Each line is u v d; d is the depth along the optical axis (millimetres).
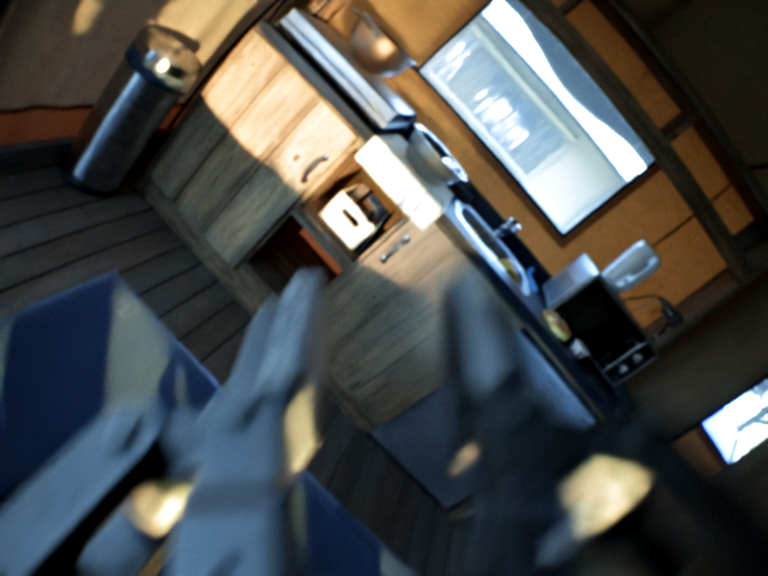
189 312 1826
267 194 1859
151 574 72
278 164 1808
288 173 1812
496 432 70
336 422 2079
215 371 1740
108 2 1344
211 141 1837
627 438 68
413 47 2193
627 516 72
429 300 1854
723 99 1836
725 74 1720
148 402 564
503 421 72
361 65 1891
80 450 66
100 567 69
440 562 1966
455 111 2253
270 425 72
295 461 86
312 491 671
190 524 52
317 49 1702
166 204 2015
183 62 1577
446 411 2029
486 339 91
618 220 2245
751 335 1861
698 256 2197
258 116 1762
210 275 2060
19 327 478
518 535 51
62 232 1555
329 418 2061
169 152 1894
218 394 77
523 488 62
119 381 550
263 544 50
